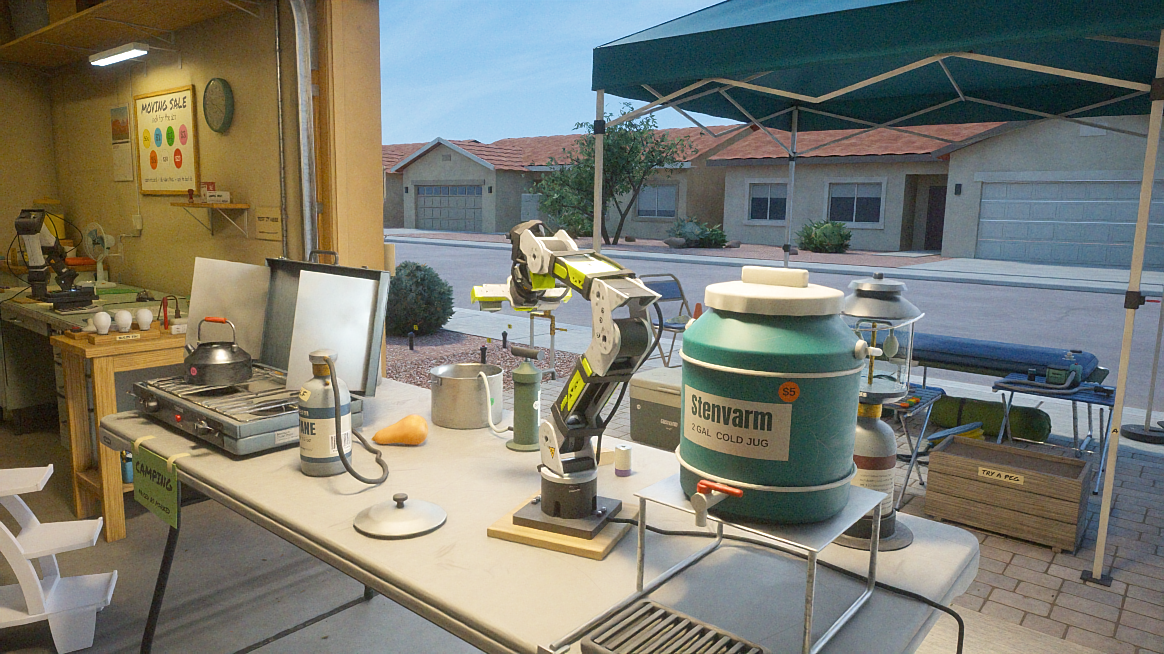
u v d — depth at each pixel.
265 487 1.420
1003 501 3.009
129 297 3.975
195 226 3.922
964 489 3.098
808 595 0.879
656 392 4.065
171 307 3.636
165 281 4.233
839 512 0.972
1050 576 2.715
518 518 1.234
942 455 3.139
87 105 4.718
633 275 1.140
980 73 4.683
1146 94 4.331
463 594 1.044
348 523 1.268
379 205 3.265
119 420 1.831
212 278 1.988
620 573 1.113
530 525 1.227
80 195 4.959
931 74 4.823
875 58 2.980
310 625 2.302
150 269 4.350
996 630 2.352
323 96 3.052
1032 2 2.622
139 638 2.215
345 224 3.136
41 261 3.739
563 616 0.993
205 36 3.645
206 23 3.625
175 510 1.570
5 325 3.964
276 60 3.221
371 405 2.015
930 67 4.751
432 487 1.437
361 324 1.752
